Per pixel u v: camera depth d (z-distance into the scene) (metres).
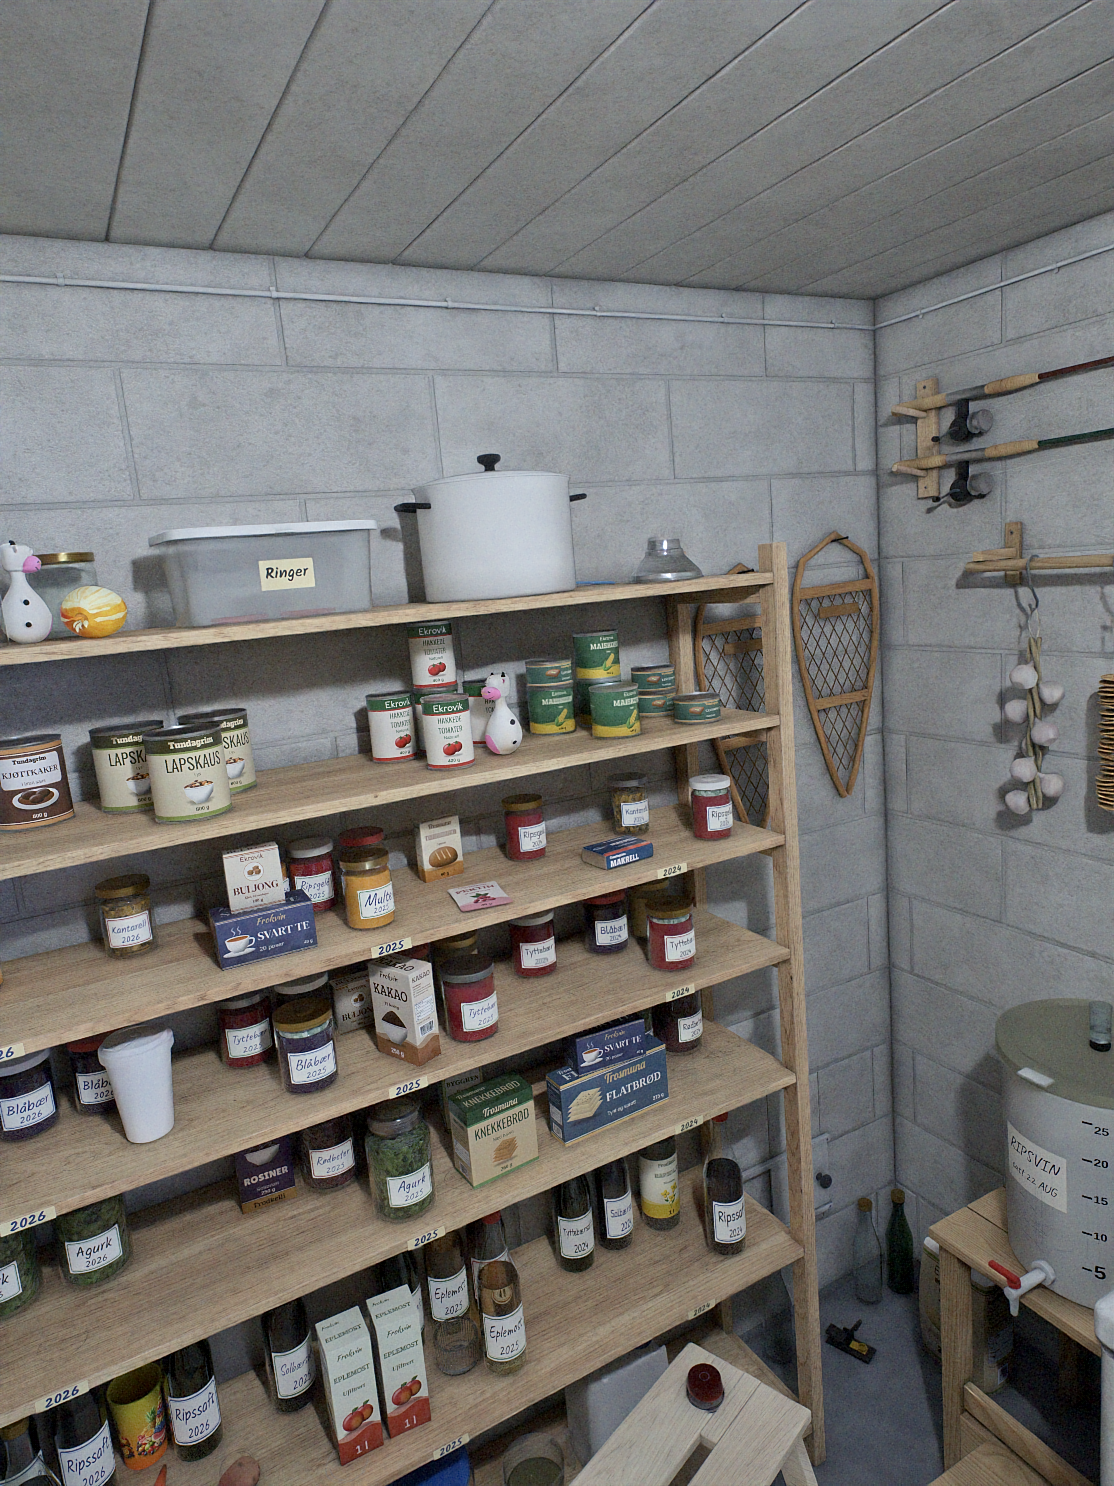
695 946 1.796
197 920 1.525
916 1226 2.436
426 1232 1.449
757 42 0.999
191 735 1.233
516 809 1.660
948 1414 1.848
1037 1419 2.007
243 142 1.116
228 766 1.393
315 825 1.630
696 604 1.962
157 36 0.895
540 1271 1.853
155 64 0.941
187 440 1.465
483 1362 1.653
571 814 1.875
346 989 1.556
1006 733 1.975
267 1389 1.638
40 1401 1.207
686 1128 1.672
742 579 1.597
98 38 0.891
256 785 1.443
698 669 1.961
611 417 1.816
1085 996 1.913
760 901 2.141
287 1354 1.563
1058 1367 2.116
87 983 1.309
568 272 1.709
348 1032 1.566
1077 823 1.868
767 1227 1.920
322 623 1.266
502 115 1.104
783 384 2.005
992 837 2.048
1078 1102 1.509
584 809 1.888
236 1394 1.634
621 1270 1.838
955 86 1.133
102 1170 1.250
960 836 2.118
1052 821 1.914
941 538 2.039
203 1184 1.608
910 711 2.185
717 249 1.654
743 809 2.056
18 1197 1.209
